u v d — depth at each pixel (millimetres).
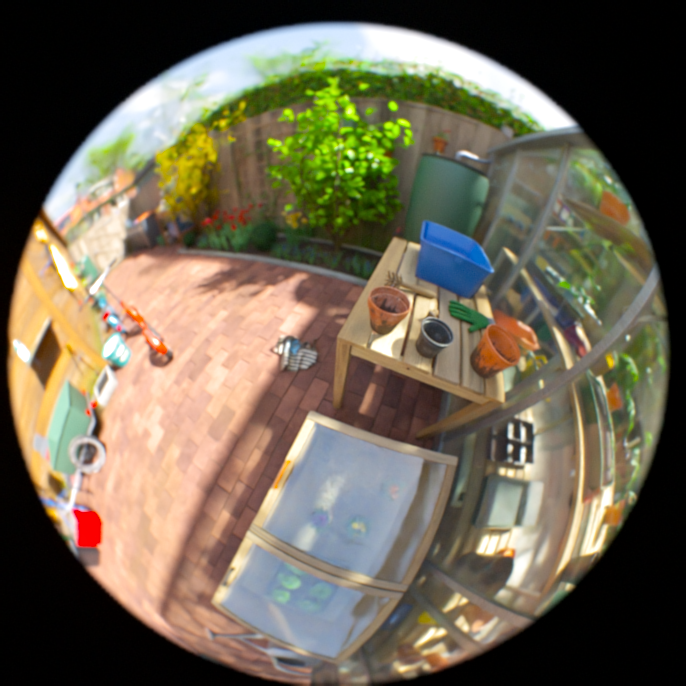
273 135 1036
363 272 1629
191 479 691
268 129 972
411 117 627
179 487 646
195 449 795
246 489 725
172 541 413
